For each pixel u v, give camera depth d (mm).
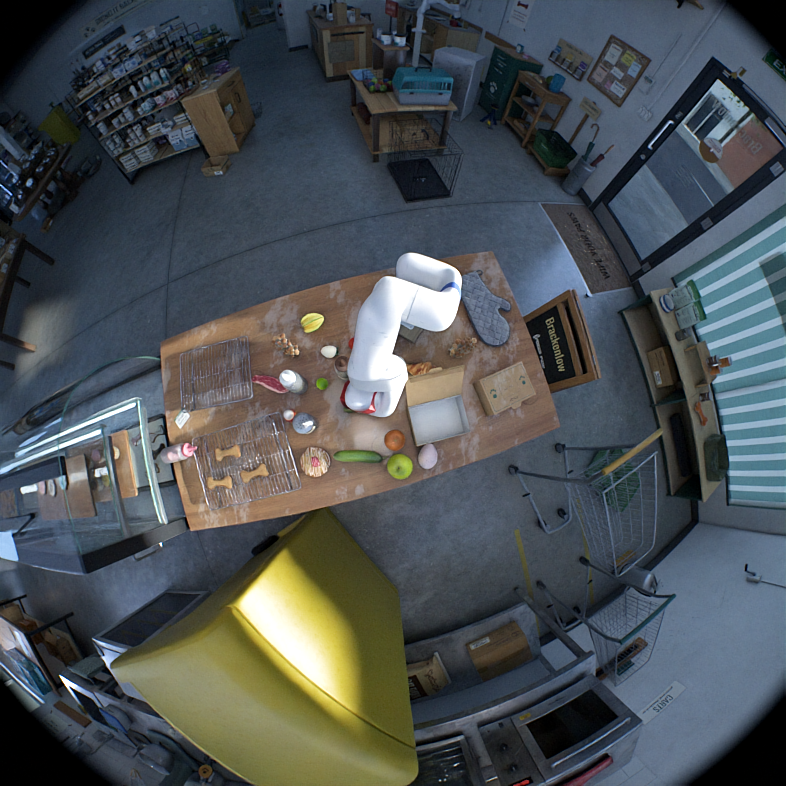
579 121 1840
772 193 505
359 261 1979
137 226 1962
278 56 2987
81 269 1822
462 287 957
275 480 810
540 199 2294
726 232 1019
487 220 2157
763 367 967
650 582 1222
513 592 1565
